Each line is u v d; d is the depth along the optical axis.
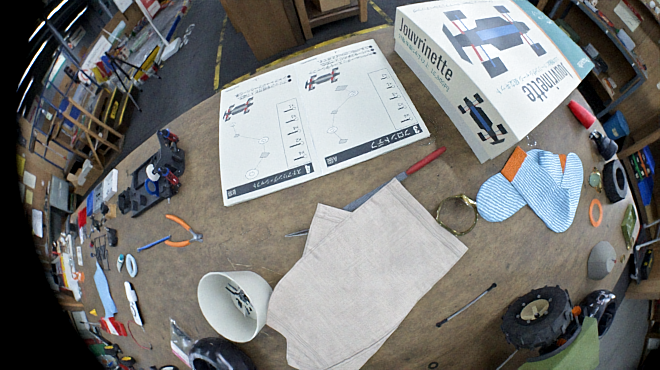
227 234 0.245
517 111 0.222
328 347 0.171
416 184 0.289
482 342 0.168
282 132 0.320
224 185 0.271
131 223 0.214
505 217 0.257
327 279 0.224
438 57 0.286
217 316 0.145
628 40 0.642
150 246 0.204
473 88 0.247
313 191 0.283
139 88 1.321
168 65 1.532
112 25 1.680
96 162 0.768
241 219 0.258
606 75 1.120
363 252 0.242
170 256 0.207
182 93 1.314
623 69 0.931
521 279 0.212
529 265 0.221
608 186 0.248
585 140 0.319
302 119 0.332
